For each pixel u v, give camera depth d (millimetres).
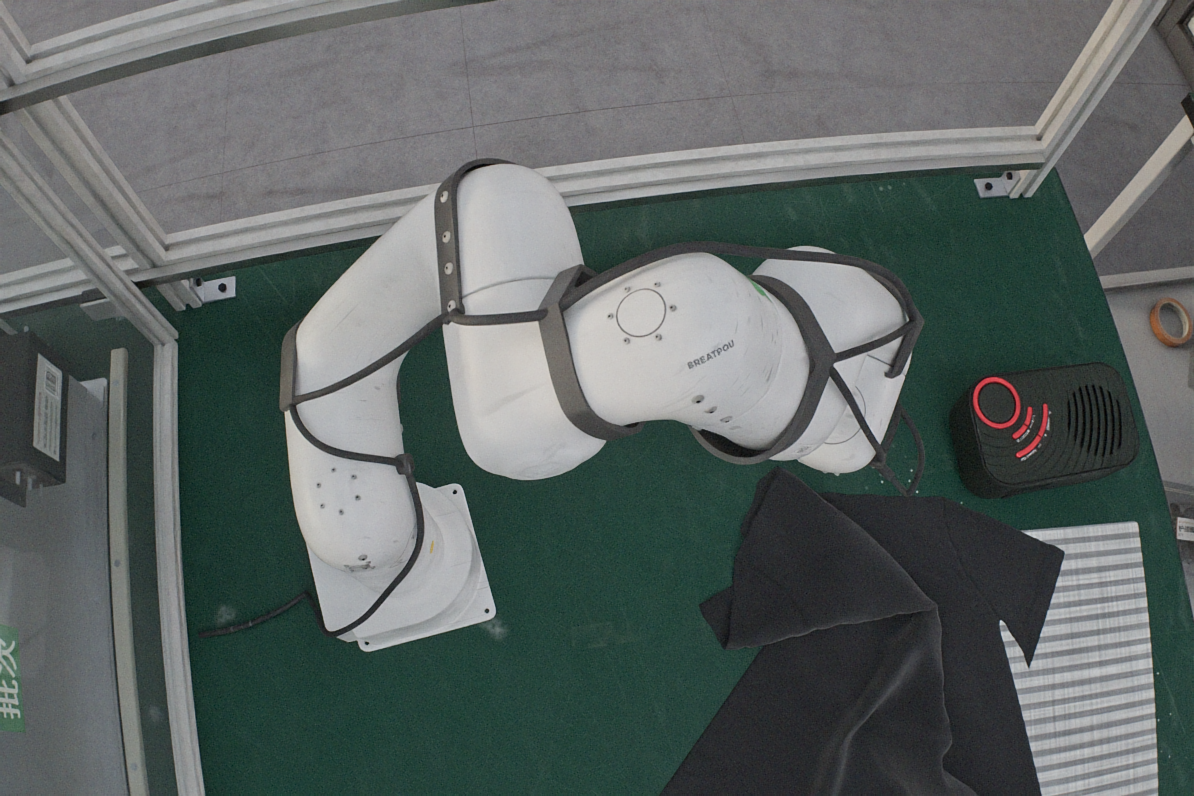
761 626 815
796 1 2087
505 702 812
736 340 415
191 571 847
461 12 2066
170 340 896
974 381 913
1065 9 2121
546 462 460
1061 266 959
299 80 2005
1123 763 779
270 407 901
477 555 824
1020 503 871
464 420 463
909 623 818
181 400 904
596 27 2049
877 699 779
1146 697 801
